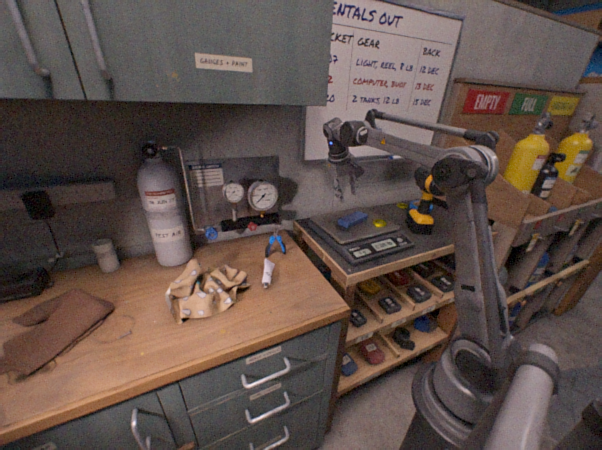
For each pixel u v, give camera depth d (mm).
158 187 712
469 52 1125
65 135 667
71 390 481
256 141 889
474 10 1044
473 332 410
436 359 1437
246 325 633
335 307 699
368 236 886
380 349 1217
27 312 639
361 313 1011
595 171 1325
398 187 1296
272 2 498
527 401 137
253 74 537
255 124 863
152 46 449
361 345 1229
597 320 1897
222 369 624
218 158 858
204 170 849
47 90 417
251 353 645
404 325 1384
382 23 890
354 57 899
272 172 958
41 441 490
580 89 1615
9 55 384
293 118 910
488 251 336
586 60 1536
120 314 648
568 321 1878
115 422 549
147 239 870
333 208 1169
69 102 644
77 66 420
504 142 1343
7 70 389
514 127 1415
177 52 468
